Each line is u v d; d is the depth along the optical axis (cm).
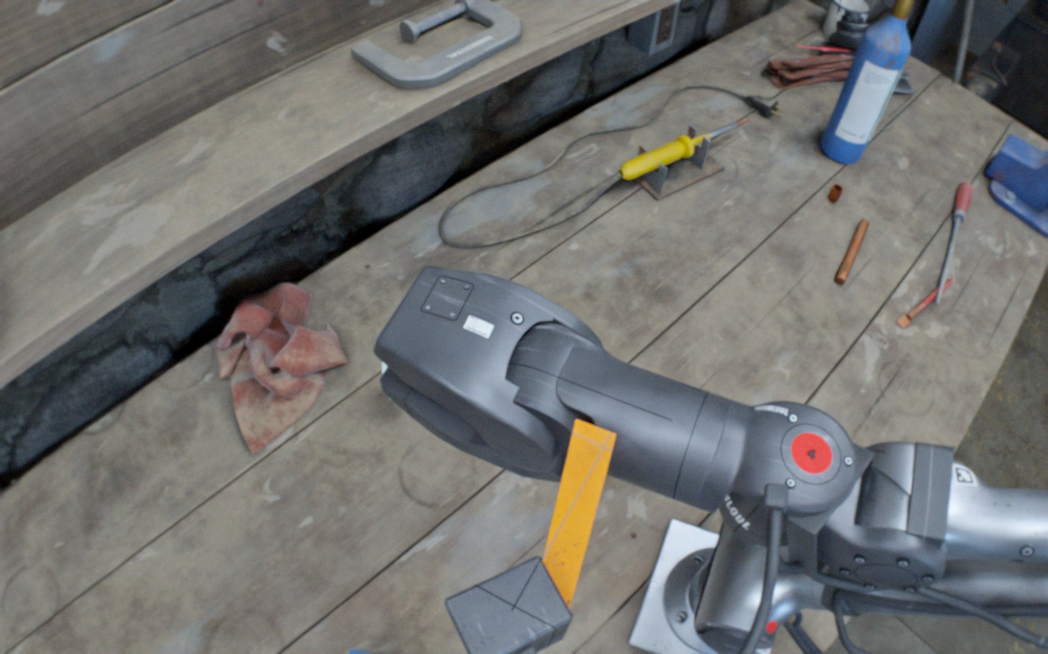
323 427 68.3
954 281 83.6
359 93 54.7
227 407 69.2
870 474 32.9
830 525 31.3
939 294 80.0
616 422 33.6
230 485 63.8
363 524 62.2
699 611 47.4
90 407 66.6
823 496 30.4
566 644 56.0
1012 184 93.3
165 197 46.8
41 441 63.9
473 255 83.2
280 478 64.6
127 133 49.3
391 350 34.1
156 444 65.9
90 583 56.1
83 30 40.9
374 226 88.6
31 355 39.1
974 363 75.3
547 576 26.0
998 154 92.6
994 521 28.4
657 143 97.7
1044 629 133.1
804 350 75.9
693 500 33.8
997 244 88.6
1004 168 93.0
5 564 56.0
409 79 53.9
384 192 82.9
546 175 92.5
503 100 90.5
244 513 62.1
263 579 58.2
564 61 92.7
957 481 30.5
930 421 70.3
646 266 82.9
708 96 106.1
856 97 87.3
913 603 34.9
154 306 68.4
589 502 30.1
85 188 47.6
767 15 126.0
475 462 66.7
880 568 30.5
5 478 62.8
